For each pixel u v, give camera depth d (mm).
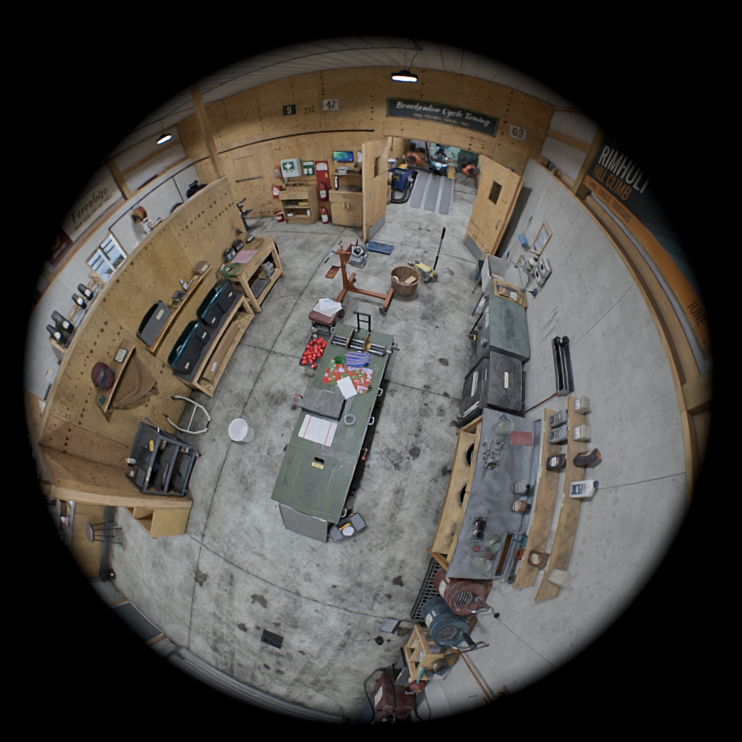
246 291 3190
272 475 2656
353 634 1783
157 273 1887
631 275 814
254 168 3666
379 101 2093
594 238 1182
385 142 2799
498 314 2517
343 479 2155
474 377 2655
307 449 2268
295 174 3728
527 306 2607
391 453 2786
